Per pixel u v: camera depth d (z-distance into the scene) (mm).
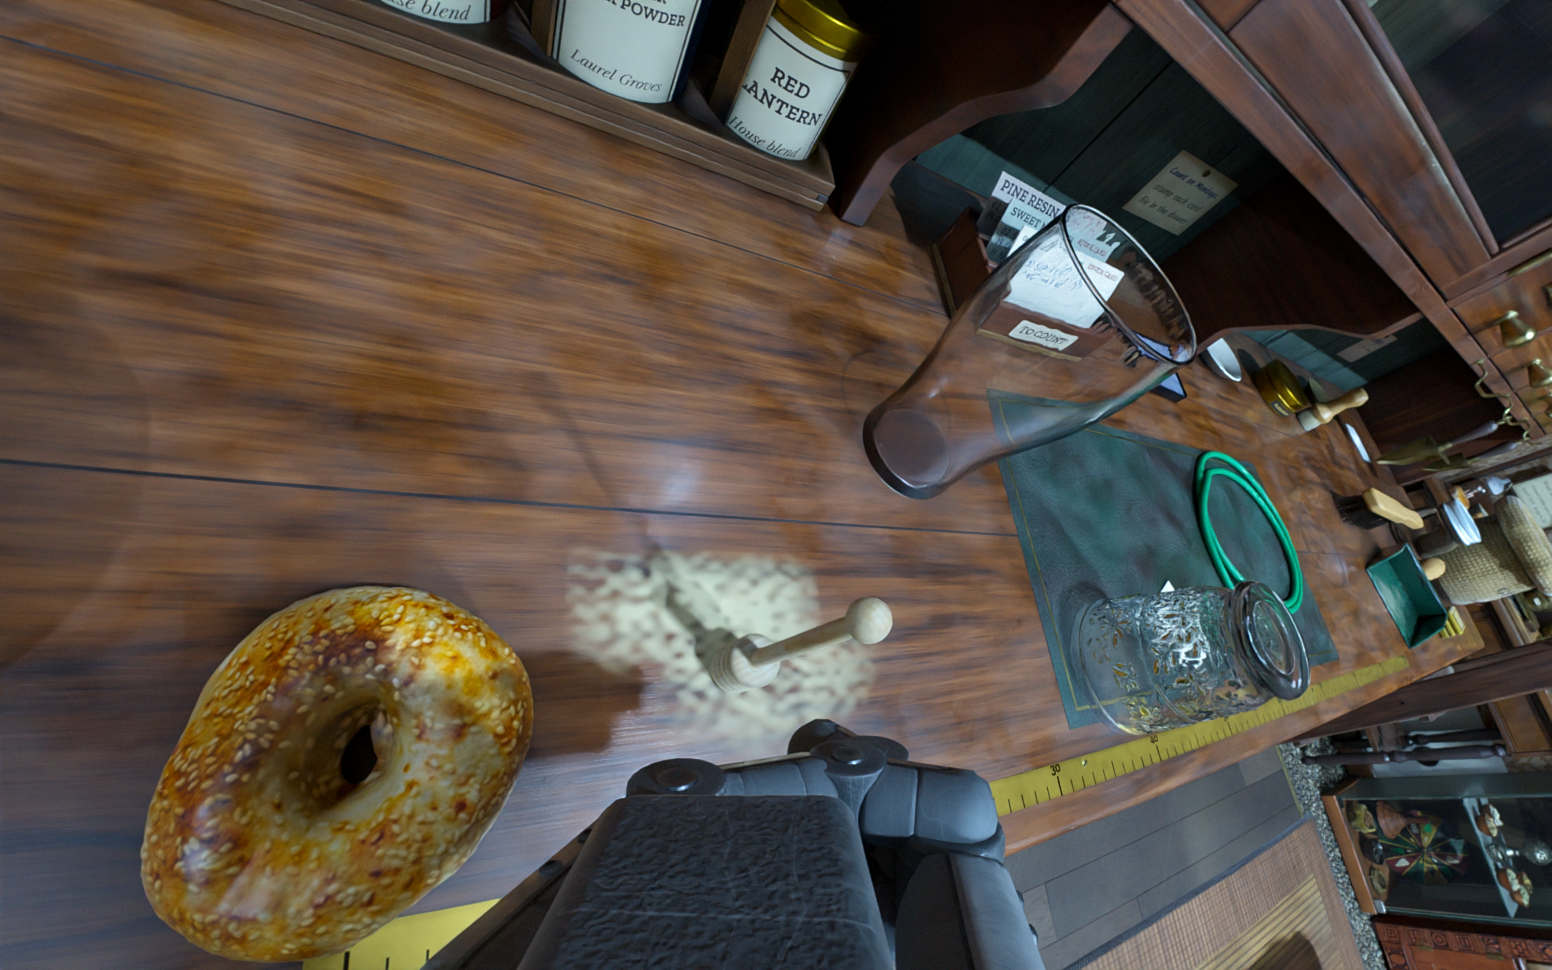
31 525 136
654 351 269
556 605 200
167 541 151
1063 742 297
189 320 175
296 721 130
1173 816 1587
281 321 191
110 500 147
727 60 312
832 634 151
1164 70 441
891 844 83
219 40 218
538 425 225
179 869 109
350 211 220
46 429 145
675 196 322
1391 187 308
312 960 132
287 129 219
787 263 347
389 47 256
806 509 276
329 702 135
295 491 173
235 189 199
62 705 126
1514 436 864
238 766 120
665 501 240
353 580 172
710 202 335
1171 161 525
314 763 132
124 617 140
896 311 385
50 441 145
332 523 175
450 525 193
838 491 291
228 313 183
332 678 136
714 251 319
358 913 121
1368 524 752
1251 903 1597
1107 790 299
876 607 138
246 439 171
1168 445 521
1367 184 305
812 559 265
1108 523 410
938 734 260
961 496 338
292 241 203
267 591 159
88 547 141
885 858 88
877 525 295
